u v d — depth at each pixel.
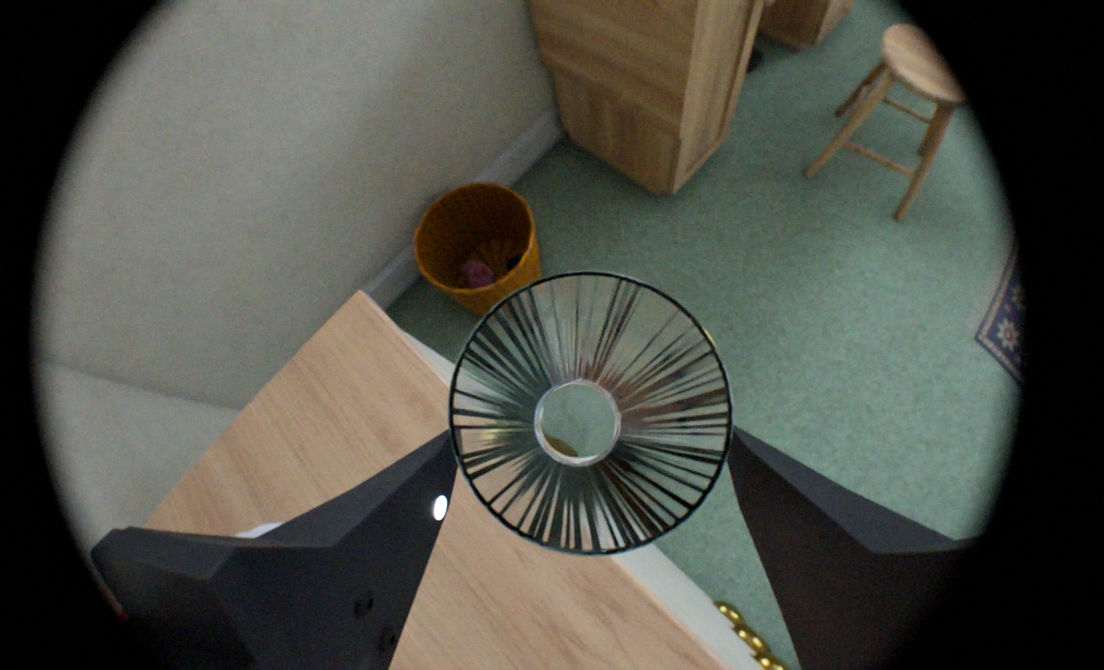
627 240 1.373
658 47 0.856
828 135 1.348
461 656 0.363
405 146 1.110
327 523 0.079
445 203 1.261
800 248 1.255
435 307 1.436
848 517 0.070
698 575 1.054
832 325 1.171
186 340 0.989
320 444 0.452
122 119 0.611
